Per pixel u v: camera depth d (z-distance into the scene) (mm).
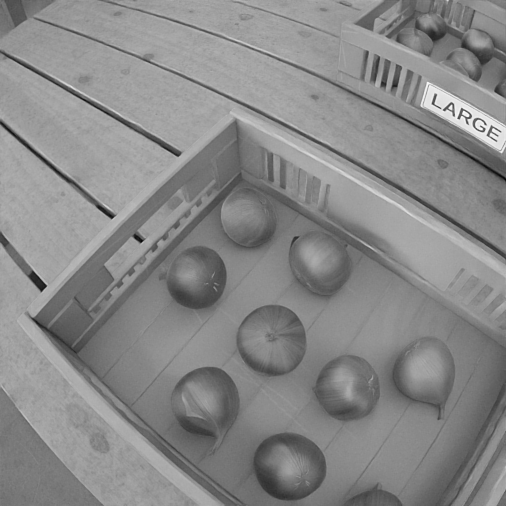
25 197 548
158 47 707
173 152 592
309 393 391
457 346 403
